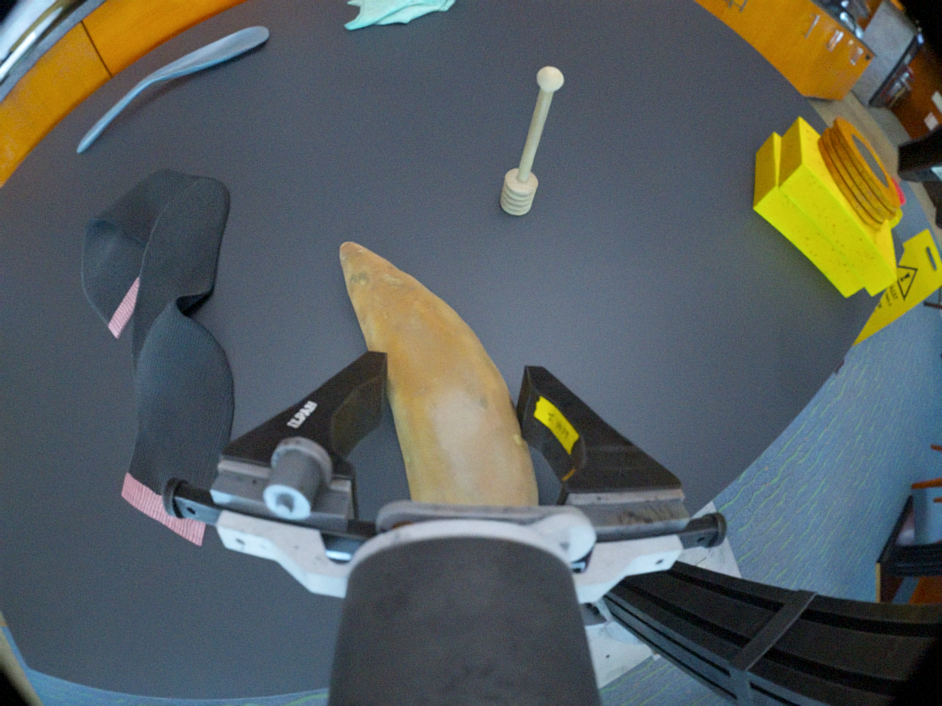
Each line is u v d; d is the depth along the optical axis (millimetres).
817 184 198
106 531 173
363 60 302
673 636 188
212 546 182
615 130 285
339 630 66
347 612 67
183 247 230
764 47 999
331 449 113
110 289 222
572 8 363
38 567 146
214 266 230
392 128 272
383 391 167
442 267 238
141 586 166
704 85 331
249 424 206
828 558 808
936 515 787
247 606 173
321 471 97
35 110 273
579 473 116
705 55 362
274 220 245
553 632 57
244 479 98
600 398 219
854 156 165
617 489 110
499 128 276
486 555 69
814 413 967
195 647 158
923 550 549
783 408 222
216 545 183
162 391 201
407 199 252
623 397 220
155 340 194
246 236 240
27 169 280
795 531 849
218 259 235
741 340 235
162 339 194
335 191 253
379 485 201
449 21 331
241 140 268
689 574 243
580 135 280
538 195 258
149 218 240
